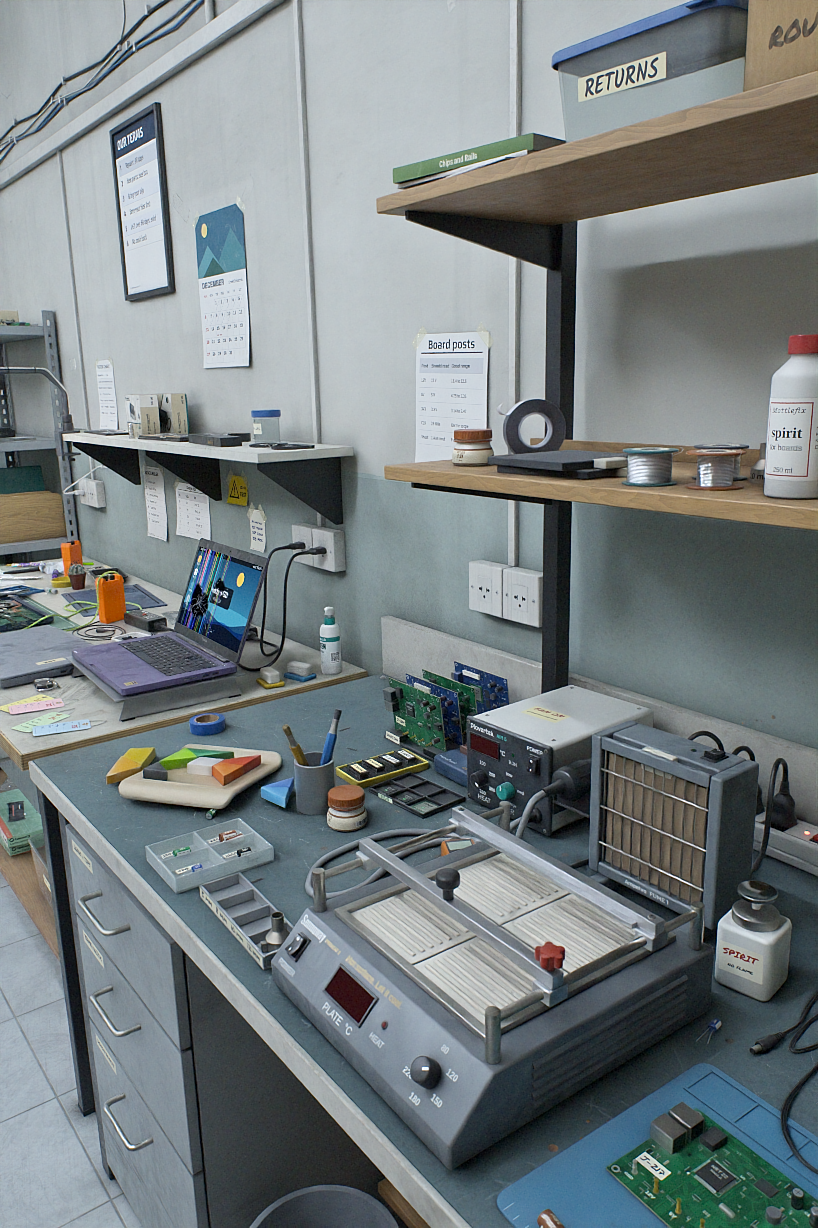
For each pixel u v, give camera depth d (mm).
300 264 1915
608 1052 761
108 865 1200
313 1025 849
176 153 2275
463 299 1539
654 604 1326
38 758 1563
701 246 1172
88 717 1710
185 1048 1177
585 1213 649
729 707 1253
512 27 1346
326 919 887
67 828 1444
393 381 1729
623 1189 667
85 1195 1605
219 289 2209
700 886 944
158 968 1188
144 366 2650
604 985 781
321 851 1162
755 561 1185
